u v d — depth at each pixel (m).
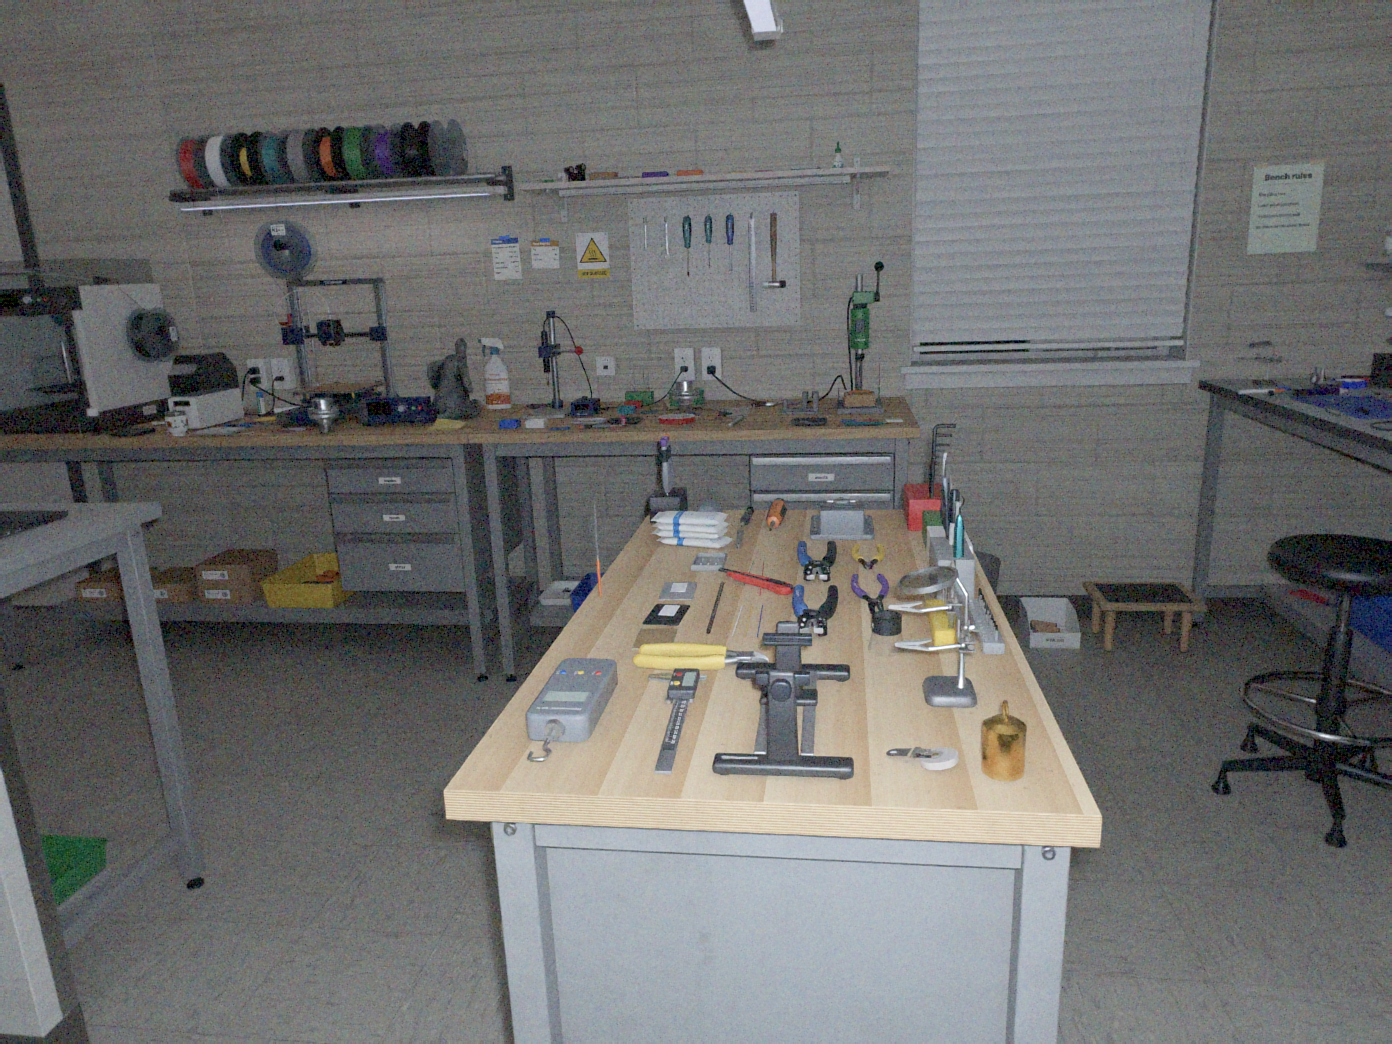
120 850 2.380
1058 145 3.262
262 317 3.772
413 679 3.336
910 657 1.147
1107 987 1.815
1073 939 1.946
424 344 3.709
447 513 3.154
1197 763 2.596
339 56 3.475
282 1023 1.802
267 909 2.134
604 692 1.033
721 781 0.886
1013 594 3.652
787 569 1.498
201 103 3.585
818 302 3.473
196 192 3.485
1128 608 3.265
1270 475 3.417
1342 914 1.988
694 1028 1.005
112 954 2.007
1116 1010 1.758
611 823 0.873
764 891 0.952
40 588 4.213
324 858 2.316
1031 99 3.244
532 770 0.918
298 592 3.541
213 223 3.698
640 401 3.448
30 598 4.233
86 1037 1.744
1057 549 3.586
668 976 0.993
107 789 2.674
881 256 3.404
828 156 3.342
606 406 3.553
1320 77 3.084
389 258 3.644
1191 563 3.533
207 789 2.655
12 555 1.675
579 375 3.659
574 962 1.004
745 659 1.131
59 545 1.777
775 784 0.877
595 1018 1.019
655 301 3.525
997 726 0.862
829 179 3.217
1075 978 1.840
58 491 4.076
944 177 3.334
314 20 3.455
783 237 3.408
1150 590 3.395
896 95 3.264
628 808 0.867
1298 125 3.127
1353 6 3.023
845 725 0.984
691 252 3.463
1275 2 3.048
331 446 3.154
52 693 3.331
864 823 0.839
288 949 2.003
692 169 3.413
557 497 3.776
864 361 3.504
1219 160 3.187
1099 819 0.809
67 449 3.287
